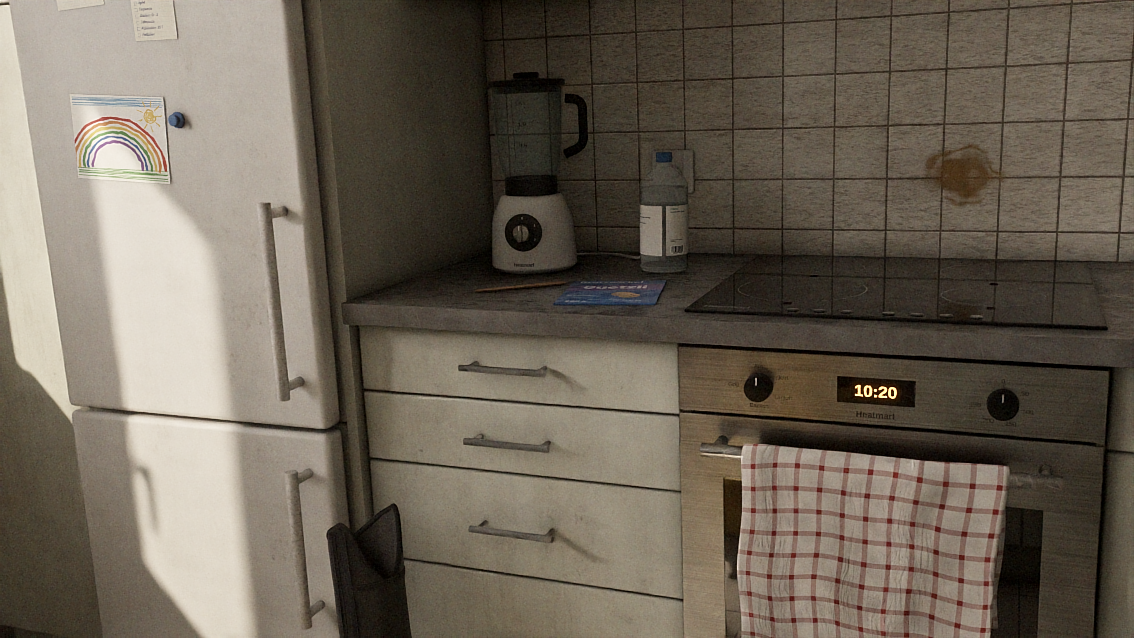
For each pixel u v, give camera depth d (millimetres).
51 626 2388
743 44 2121
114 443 2097
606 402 1762
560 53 2267
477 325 1777
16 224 2172
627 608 1829
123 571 2162
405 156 2050
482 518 1902
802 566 1598
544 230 2044
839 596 1586
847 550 1568
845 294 1739
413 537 1968
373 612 1785
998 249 2024
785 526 1598
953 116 2005
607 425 1770
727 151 2177
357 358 1928
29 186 2137
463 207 2274
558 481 1829
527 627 1915
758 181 2166
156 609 2150
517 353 1805
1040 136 1958
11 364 2262
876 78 2041
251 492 1993
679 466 1737
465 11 2246
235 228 1879
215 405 1981
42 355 2223
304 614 1929
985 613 1511
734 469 1676
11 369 2265
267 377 1922
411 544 1973
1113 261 1962
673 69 2183
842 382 1582
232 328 1928
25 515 2344
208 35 1814
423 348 1873
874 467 1527
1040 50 1929
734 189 2188
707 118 2178
